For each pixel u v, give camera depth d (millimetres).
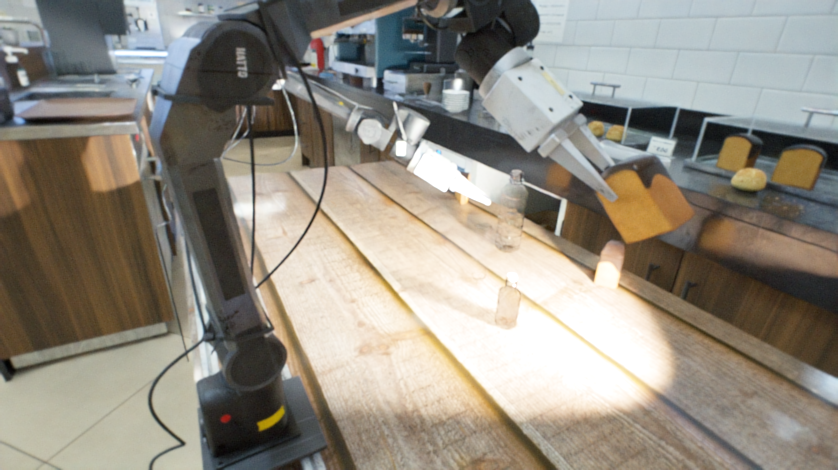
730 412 590
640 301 842
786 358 700
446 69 2432
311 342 689
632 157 466
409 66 2614
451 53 2431
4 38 2387
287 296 808
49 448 1304
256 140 5203
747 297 884
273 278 866
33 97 2003
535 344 707
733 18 1346
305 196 1317
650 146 1208
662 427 561
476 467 497
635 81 1669
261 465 460
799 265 771
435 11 450
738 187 920
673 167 1087
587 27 1817
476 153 1582
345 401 580
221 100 322
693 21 1449
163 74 351
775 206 836
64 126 1342
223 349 423
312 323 735
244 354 413
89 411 1436
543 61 2065
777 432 561
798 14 1206
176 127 322
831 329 771
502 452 517
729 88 1389
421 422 553
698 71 1462
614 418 572
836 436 559
